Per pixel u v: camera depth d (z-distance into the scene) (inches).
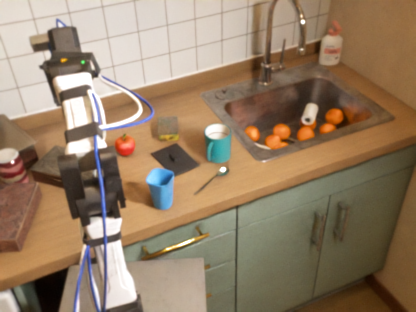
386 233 74.15
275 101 70.31
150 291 44.29
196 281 44.92
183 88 69.74
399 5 61.33
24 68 58.90
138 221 50.03
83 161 31.62
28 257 47.04
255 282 66.93
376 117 62.55
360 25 68.43
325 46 71.71
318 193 61.12
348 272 76.37
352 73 71.39
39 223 50.40
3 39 56.07
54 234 49.14
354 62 71.68
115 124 32.68
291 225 62.71
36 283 67.22
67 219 50.66
